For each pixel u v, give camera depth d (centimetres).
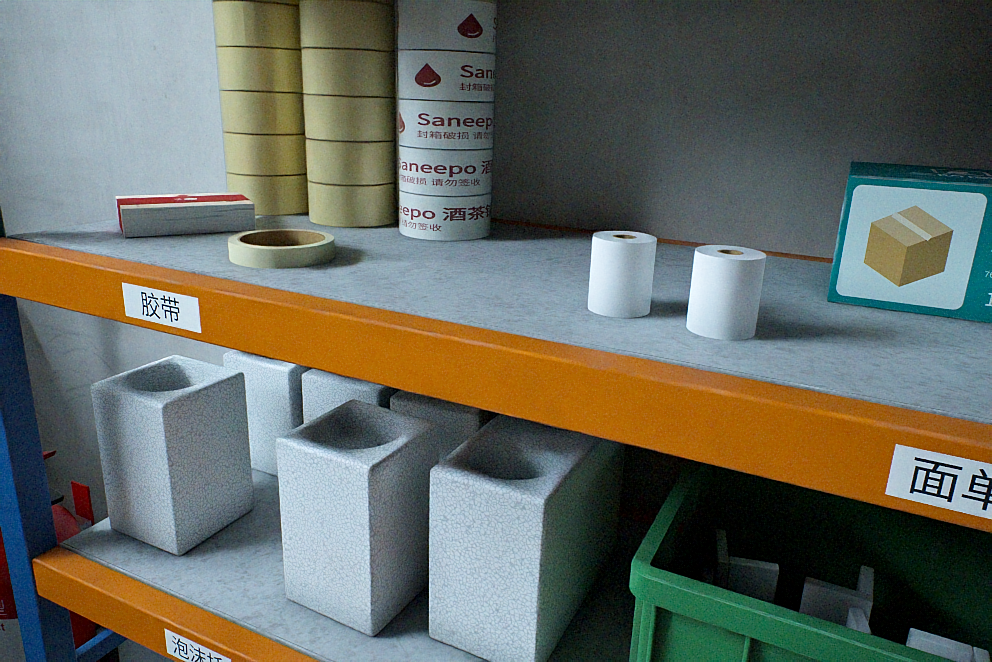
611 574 84.3
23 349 79.1
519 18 88.7
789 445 42.1
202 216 79.3
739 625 54.4
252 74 86.3
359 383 92.3
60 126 130.4
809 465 41.9
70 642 90.3
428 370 52.1
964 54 70.5
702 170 83.8
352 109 82.1
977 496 38.4
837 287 61.6
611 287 55.3
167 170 121.5
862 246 60.0
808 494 78.7
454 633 71.8
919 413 40.9
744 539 83.2
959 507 38.9
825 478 41.7
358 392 91.5
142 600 77.7
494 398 50.2
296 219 89.9
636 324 54.3
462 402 51.5
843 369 46.8
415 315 54.9
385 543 71.9
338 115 82.1
